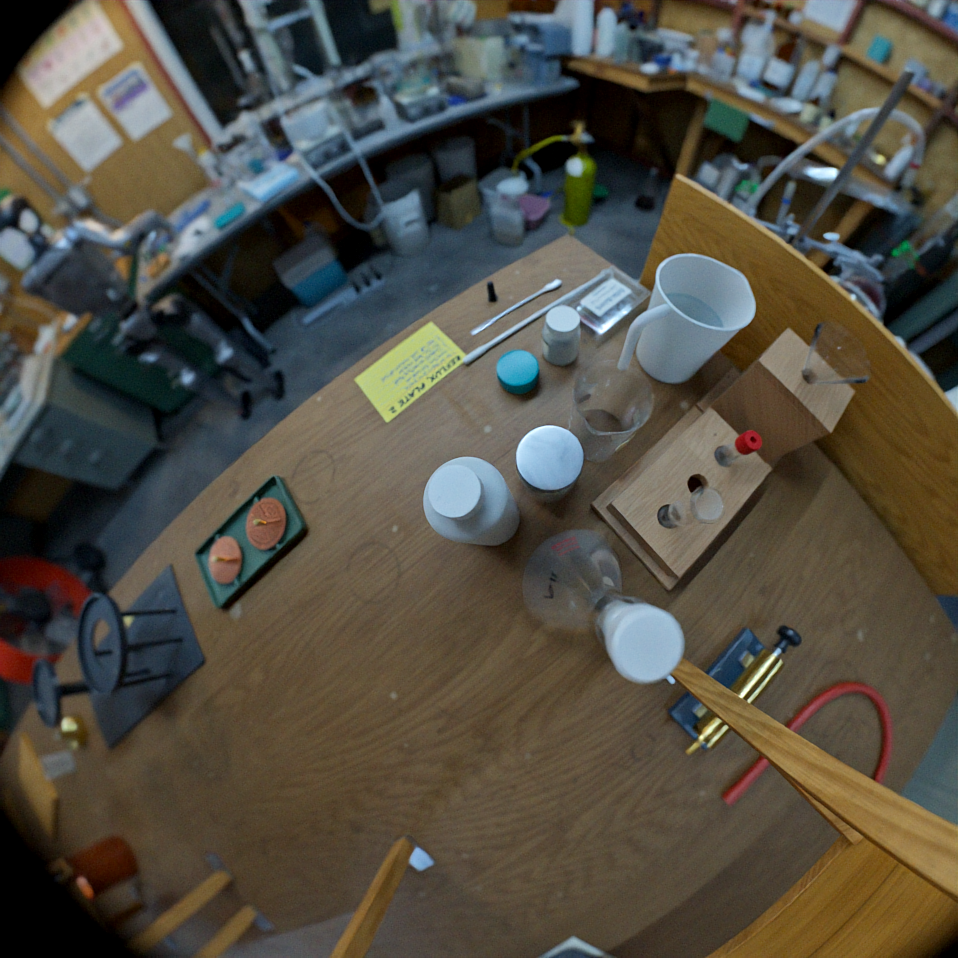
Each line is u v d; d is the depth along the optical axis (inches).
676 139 72.08
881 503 14.46
